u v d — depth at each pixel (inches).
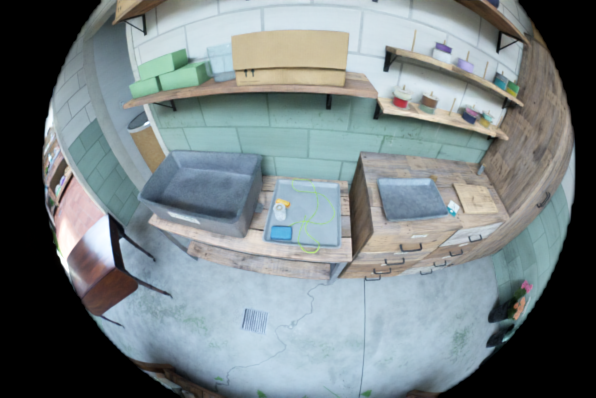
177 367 17.40
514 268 28.94
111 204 45.16
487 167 33.28
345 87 20.55
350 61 26.81
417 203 27.78
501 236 30.18
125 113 50.97
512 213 22.51
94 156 36.02
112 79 38.16
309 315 40.32
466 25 17.17
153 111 34.77
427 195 29.01
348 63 27.09
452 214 25.57
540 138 14.59
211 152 39.44
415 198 28.60
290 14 21.98
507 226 25.98
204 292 42.01
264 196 40.54
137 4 10.52
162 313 32.04
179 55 21.33
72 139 22.80
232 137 39.42
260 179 40.47
